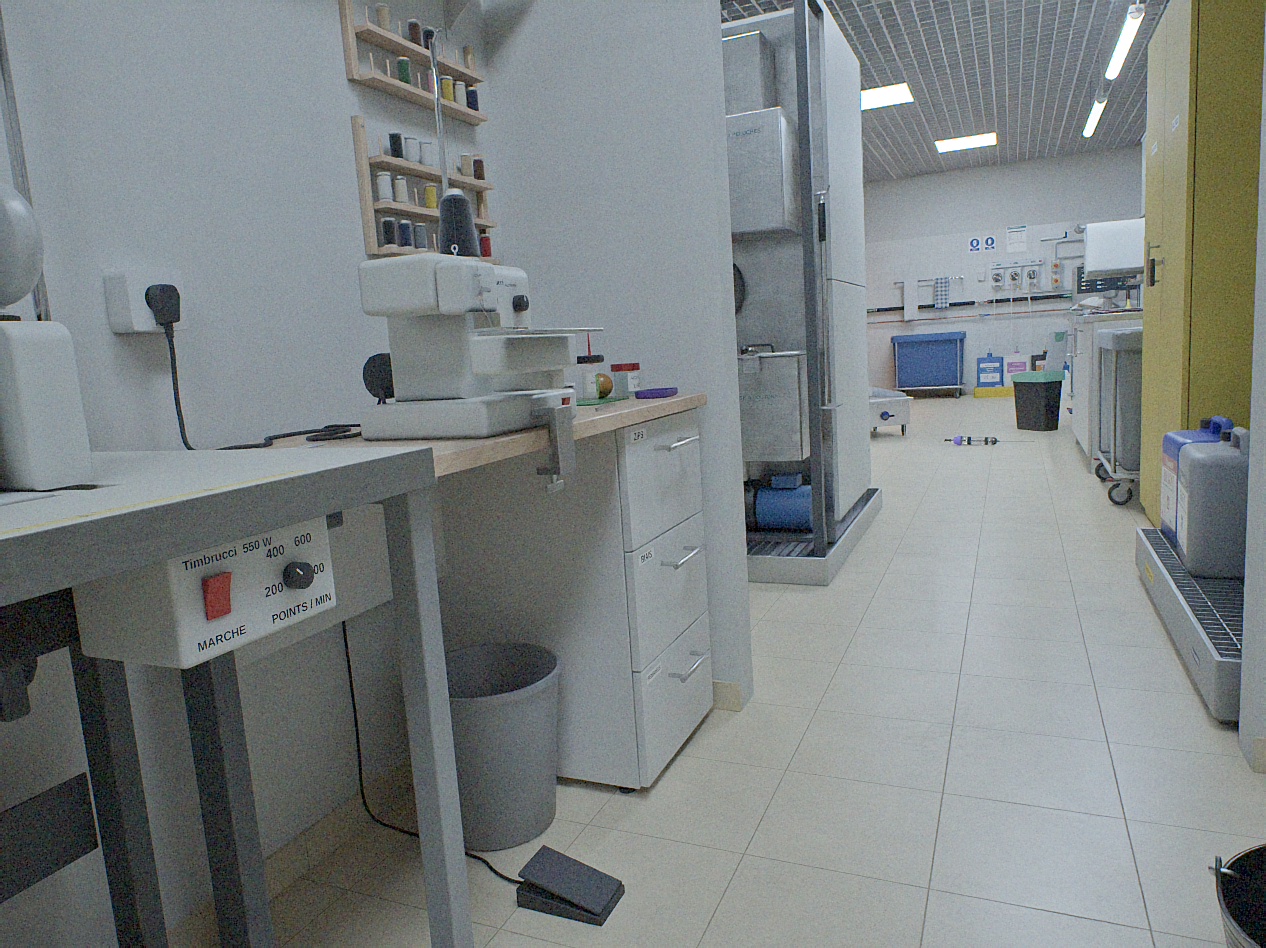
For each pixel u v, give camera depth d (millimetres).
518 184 2035
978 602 2685
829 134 3265
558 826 1575
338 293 1569
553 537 1634
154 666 1230
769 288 3412
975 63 6272
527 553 1663
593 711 1659
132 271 1153
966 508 4075
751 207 3096
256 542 715
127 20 1195
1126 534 3395
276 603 734
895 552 3356
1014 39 5728
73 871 1123
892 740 1819
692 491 1866
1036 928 1228
